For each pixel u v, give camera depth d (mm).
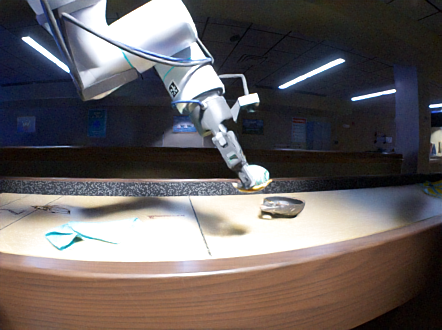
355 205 763
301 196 925
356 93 6230
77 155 1985
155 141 7559
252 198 885
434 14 1832
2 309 194
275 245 455
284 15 1980
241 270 271
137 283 240
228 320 272
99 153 2019
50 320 214
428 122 2763
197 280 257
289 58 4155
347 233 505
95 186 885
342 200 845
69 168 1985
